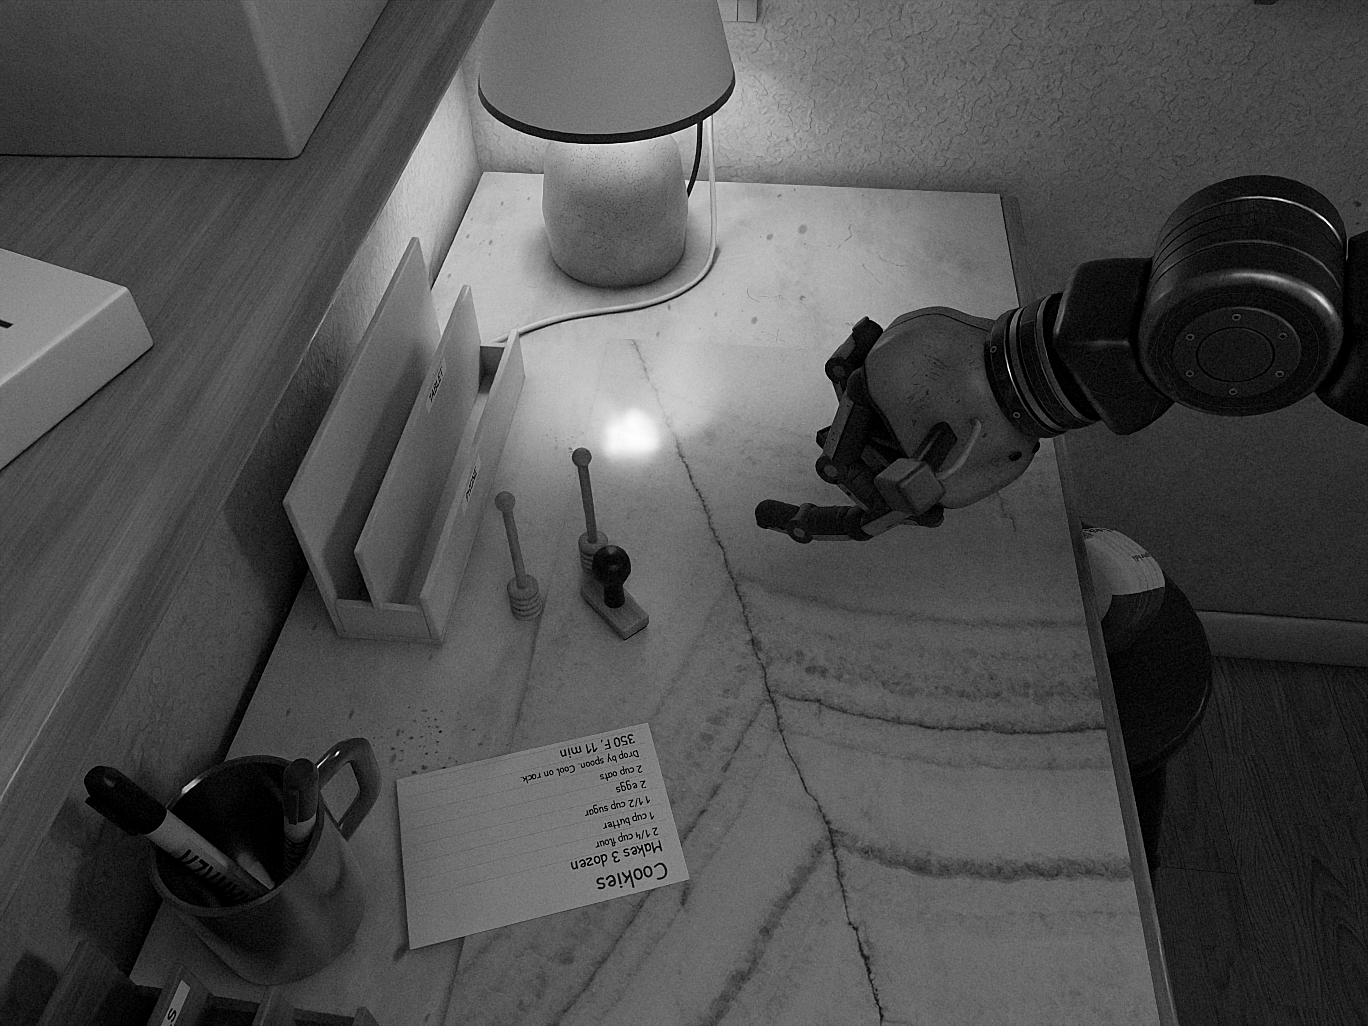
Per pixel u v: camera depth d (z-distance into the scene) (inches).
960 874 23.08
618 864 23.31
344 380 26.75
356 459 27.51
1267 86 38.28
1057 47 38.06
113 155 8.66
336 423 26.10
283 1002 19.35
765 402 33.44
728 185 42.30
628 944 22.18
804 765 24.90
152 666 22.84
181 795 20.57
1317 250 15.10
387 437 29.60
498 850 23.57
